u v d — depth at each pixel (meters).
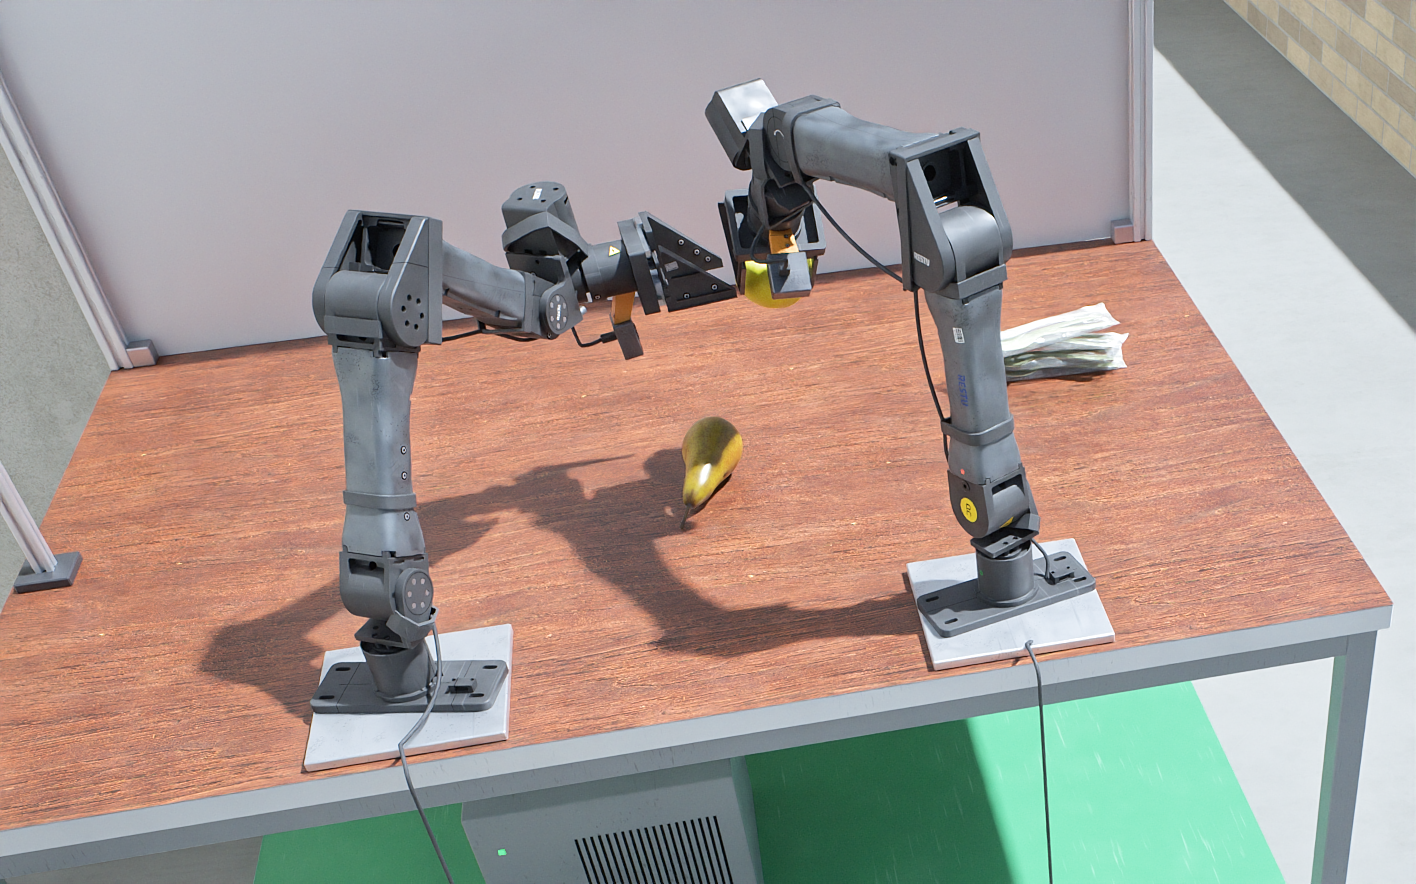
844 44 2.173
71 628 1.764
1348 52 5.099
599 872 2.103
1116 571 1.779
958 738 2.565
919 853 2.372
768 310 2.294
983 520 1.636
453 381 2.165
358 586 1.546
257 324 2.249
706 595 1.771
